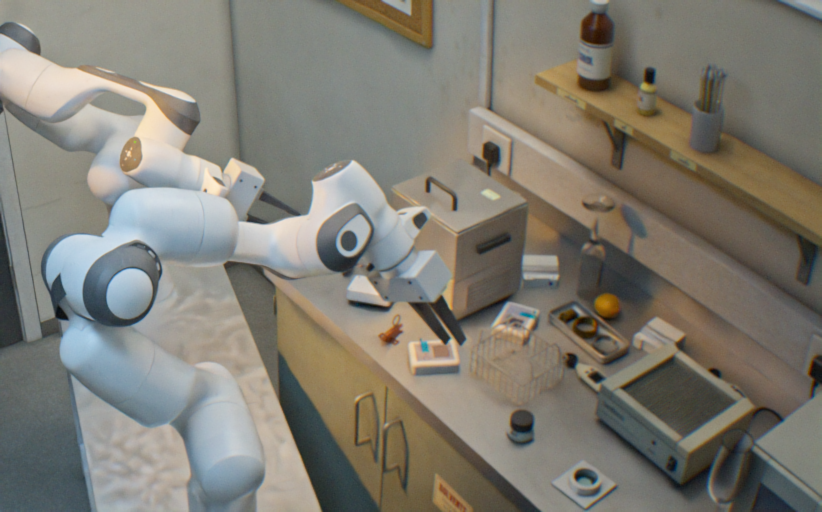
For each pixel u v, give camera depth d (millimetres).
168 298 2632
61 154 3489
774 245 1805
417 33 2642
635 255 2109
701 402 1770
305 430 2554
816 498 1397
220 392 1754
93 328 1635
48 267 1686
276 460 2146
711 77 1749
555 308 2136
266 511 2039
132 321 1574
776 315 1782
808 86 1645
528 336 2101
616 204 2124
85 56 3386
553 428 1891
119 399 1653
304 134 3316
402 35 2724
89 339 1626
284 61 3296
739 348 1931
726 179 1733
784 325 1768
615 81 2063
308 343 2419
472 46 2486
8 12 3236
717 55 1825
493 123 2427
